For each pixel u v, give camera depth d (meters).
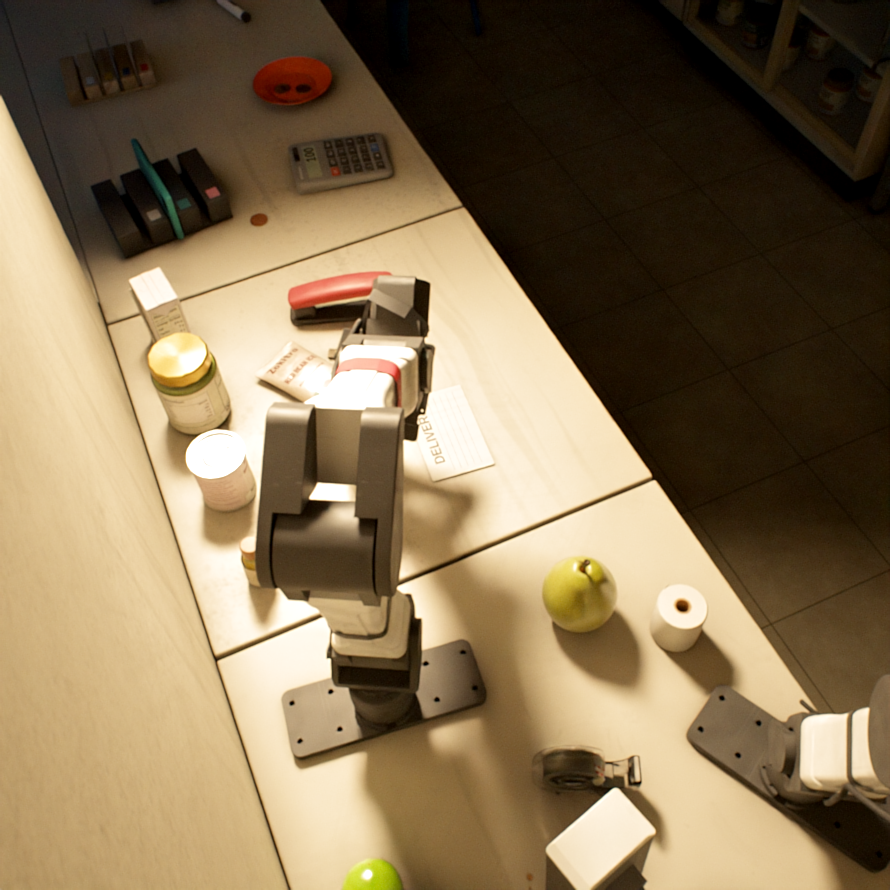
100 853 0.329
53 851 0.282
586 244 2.620
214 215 1.389
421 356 0.846
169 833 0.455
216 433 1.091
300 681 0.992
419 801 0.917
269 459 0.632
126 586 0.612
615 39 3.169
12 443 0.439
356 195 1.425
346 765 0.940
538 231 2.659
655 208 2.690
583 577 0.942
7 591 0.339
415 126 2.953
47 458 0.510
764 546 2.063
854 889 0.856
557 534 1.078
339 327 1.274
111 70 1.592
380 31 3.260
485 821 0.904
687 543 1.064
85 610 0.458
